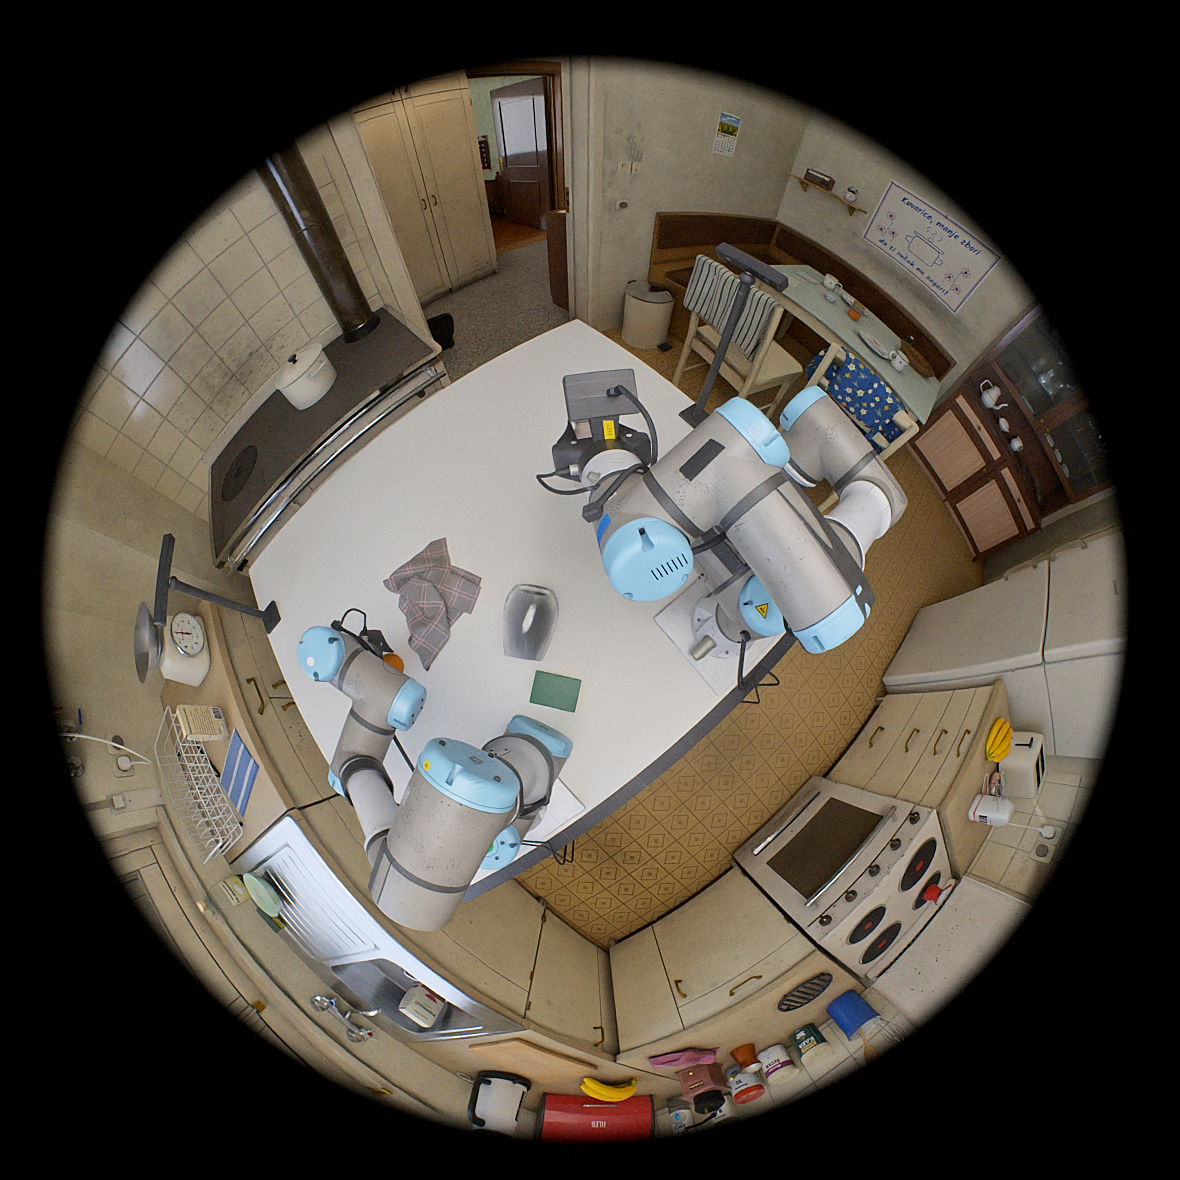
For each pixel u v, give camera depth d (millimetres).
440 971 448
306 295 603
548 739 437
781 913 728
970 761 515
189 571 720
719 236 1318
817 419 307
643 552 242
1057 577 371
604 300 1617
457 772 216
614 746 630
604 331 1863
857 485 287
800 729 1391
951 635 1017
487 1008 399
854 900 518
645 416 263
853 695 1416
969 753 542
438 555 701
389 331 825
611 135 463
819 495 1631
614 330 1867
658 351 1825
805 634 220
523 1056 319
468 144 662
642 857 1283
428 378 852
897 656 1375
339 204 343
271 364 728
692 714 641
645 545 247
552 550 705
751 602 465
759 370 1152
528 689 651
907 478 1690
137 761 291
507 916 908
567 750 454
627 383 308
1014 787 373
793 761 1361
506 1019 388
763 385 1302
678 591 688
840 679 1434
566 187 817
